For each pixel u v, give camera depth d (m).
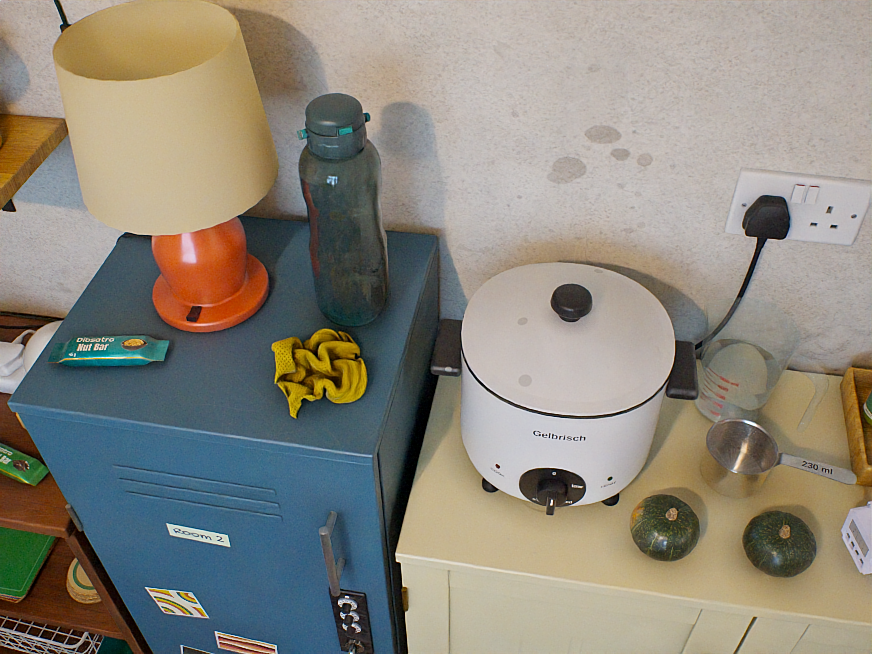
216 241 0.892
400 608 1.127
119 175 0.764
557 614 0.989
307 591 1.050
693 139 0.926
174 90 0.720
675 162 0.950
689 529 0.887
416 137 0.989
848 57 0.831
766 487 0.977
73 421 0.881
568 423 0.841
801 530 0.879
